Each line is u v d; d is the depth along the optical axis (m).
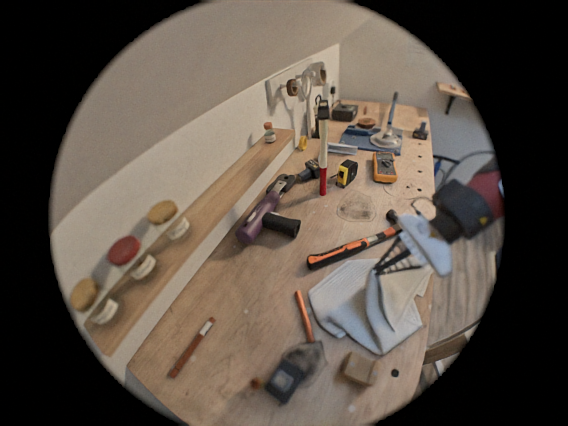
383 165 0.746
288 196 0.755
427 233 0.329
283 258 0.577
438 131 1.249
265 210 0.641
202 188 0.531
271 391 0.342
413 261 0.477
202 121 0.470
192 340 0.456
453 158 1.313
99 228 0.327
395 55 1.065
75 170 0.216
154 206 0.391
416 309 0.425
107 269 0.355
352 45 1.141
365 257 0.540
